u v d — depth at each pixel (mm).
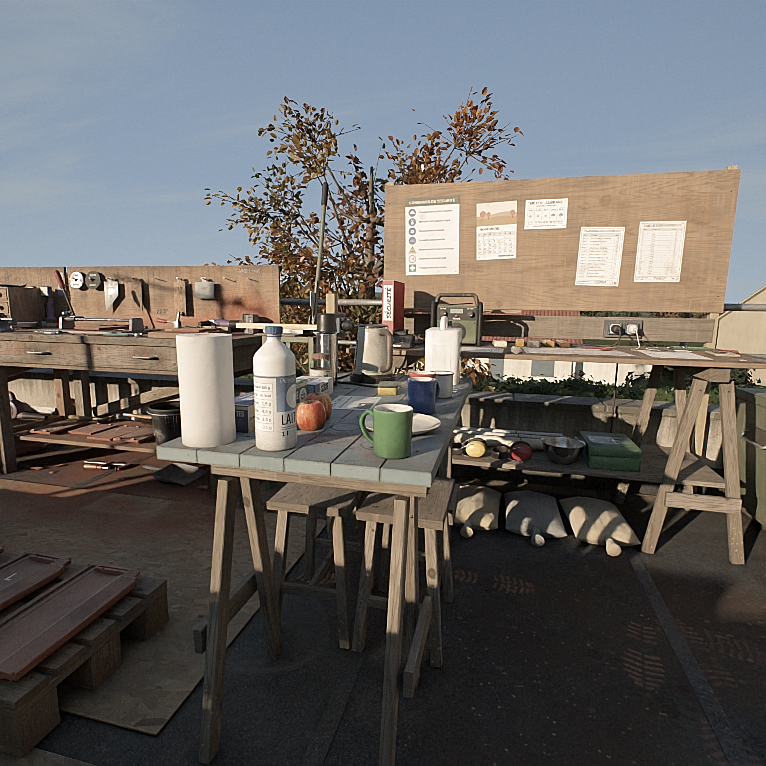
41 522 2238
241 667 1378
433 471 888
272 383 944
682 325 2445
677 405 2427
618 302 2494
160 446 996
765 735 1181
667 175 2355
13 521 2245
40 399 3644
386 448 925
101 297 3289
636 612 1649
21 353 2713
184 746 1131
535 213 2524
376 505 1417
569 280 2535
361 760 1101
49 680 1154
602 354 2015
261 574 1301
